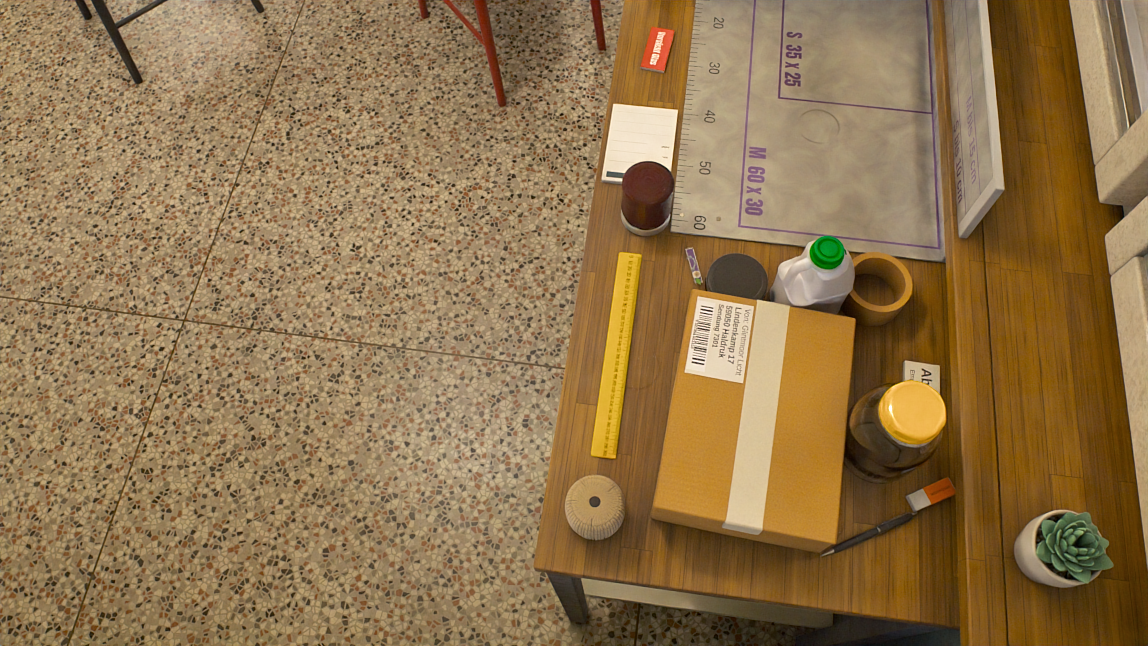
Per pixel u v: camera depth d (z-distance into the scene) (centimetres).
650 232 125.5
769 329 109.8
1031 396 106.5
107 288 221.7
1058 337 109.8
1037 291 112.8
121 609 186.6
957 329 110.8
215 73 252.1
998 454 103.5
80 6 258.3
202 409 206.5
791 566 105.7
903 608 103.2
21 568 191.0
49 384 210.4
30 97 250.5
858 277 122.7
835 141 132.5
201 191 234.0
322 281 220.8
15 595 188.4
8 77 254.1
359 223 228.0
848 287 110.6
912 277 122.5
